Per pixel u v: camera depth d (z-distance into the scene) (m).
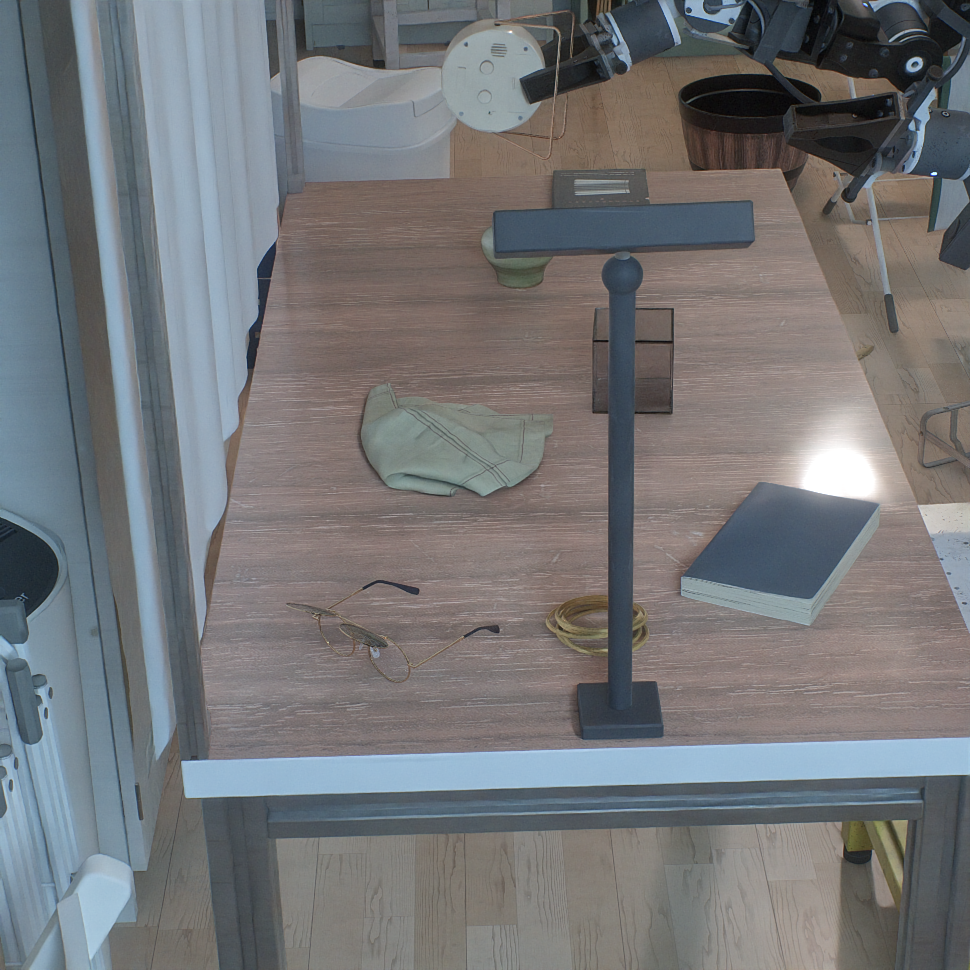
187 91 1.732
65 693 2.140
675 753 1.550
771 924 2.473
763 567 1.729
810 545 1.758
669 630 1.686
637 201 2.471
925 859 1.612
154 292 1.373
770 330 2.191
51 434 2.200
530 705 1.598
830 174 4.680
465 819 1.587
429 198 2.555
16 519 2.191
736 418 2.015
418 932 2.475
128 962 2.441
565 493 1.891
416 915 2.502
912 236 4.347
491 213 2.506
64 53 2.115
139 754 2.442
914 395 3.696
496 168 4.765
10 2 1.988
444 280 2.329
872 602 1.716
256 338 3.818
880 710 1.581
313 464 1.952
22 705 1.549
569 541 1.815
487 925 2.483
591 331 2.200
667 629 1.688
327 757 1.547
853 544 1.760
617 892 2.530
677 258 2.369
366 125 3.802
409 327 2.220
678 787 1.577
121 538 2.409
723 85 4.625
